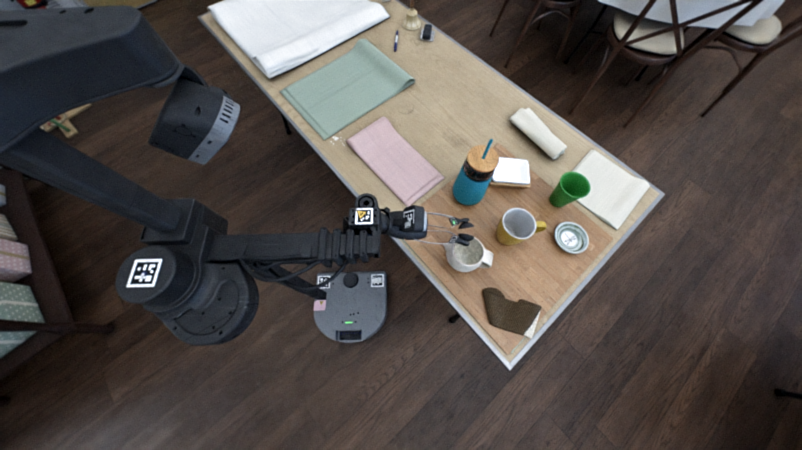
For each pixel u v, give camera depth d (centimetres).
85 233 165.0
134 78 26.7
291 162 184.6
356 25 119.1
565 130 100.3
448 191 90.2
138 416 129.3
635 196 88.5
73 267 156.9
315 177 180.1
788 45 231.7
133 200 38.2
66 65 23.7
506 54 225.4
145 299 38.7
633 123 197.8
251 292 46.6
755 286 152.8
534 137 94.5
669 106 204.2
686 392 133.1
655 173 181.5
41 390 133.1
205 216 49.2
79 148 189.3
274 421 128.8
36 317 123.1
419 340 142.5
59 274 155.4
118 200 36.2
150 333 143.5
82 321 145.6
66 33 23.6
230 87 211.2
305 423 128.5
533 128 95.0
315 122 101.0
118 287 39.3
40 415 129.1
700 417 129.1
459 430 127.5
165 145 34.9
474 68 112.6
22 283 131.7
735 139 192.5
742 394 132.6
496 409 130.7
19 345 121.1
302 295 151.2
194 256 45.6
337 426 128.1
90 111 202.3
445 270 80.1
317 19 123.3
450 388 134.1
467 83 109.3
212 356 139.4
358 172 93.4
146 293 39.0
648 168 183.0
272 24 122.0
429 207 87.9
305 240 48.8
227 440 125.9
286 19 123.3
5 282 129.3
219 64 221.1
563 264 80.8
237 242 48.6
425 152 96.5
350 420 129.0
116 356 139.2
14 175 155.5
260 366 137.7
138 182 178.8
